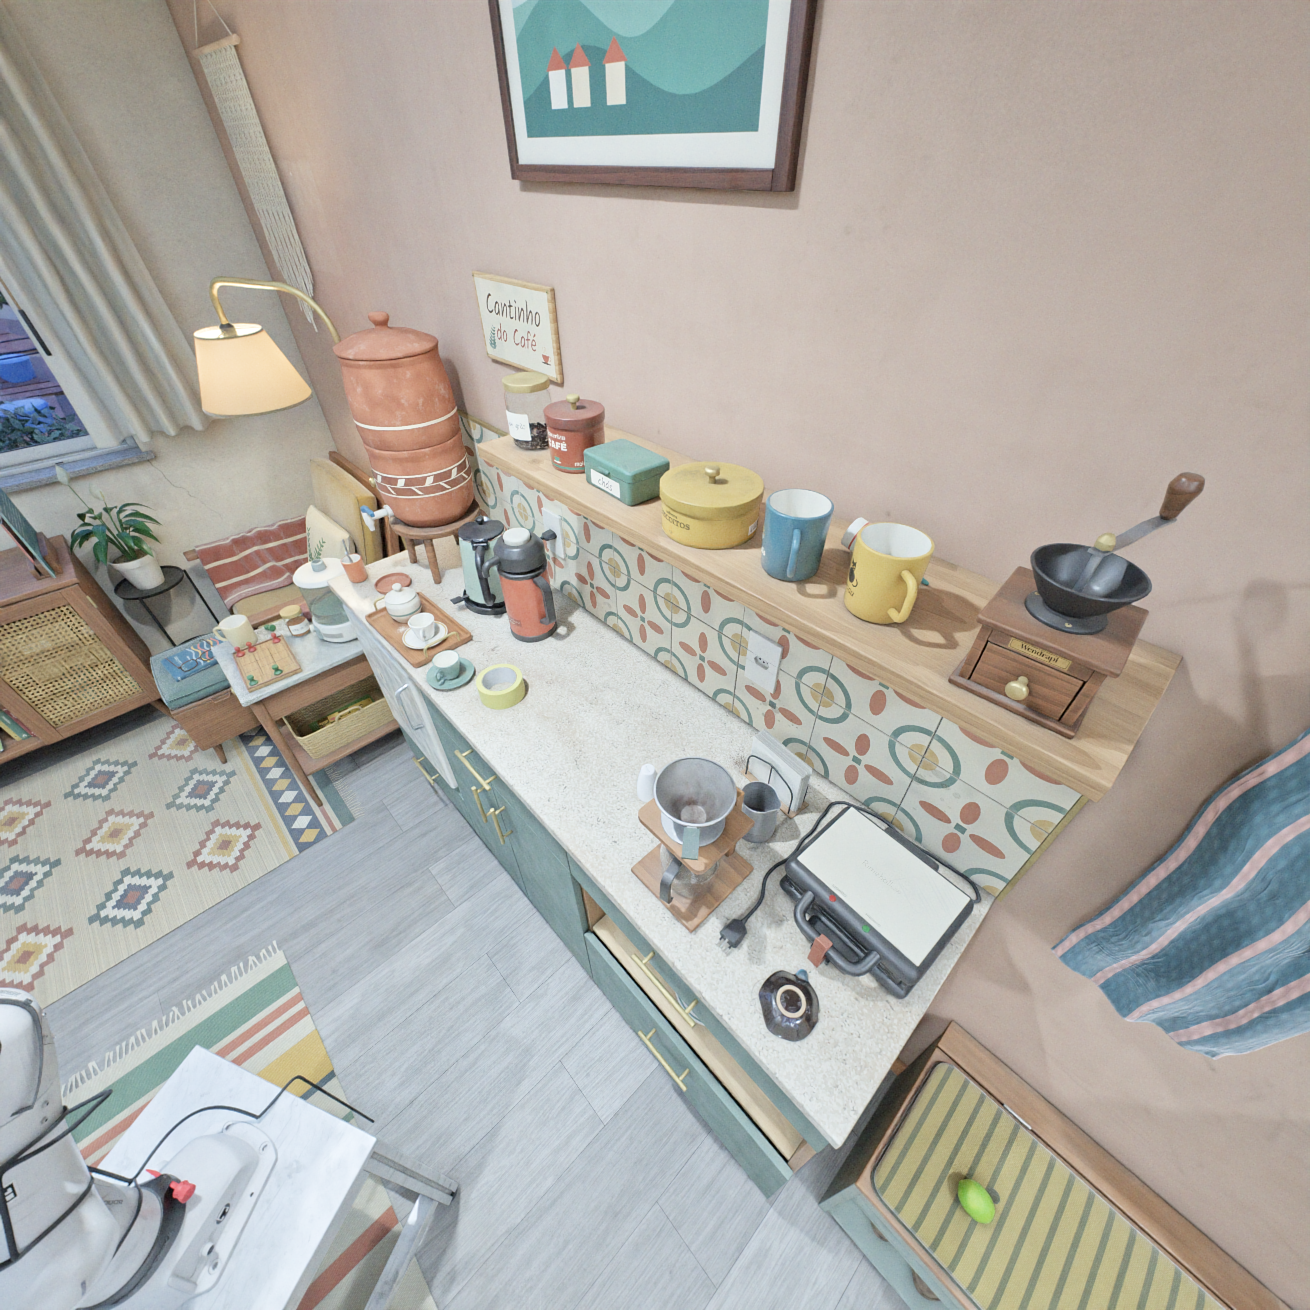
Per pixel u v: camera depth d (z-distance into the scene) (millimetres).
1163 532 585
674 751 1209
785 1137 1093
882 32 565
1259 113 428
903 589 625
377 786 2203
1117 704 566
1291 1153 799
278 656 1871
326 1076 1509
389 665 1596
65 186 1734
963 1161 1033
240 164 1895
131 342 2000
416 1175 1134
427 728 1625
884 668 613
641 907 960
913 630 655
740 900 969
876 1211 1059
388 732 2202
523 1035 1581
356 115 1302
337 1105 1463
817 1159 1384
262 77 1547
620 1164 1379
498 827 1404
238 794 2173
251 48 1517
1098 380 567
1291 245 445
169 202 1985
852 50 588
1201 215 471
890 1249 1230
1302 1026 632
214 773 2247
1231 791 587
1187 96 448
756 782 1041
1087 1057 997
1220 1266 954
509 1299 1217
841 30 587
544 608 1432
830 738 1088
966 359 642
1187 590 592
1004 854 912
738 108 683
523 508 1575
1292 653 555
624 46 751
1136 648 630
